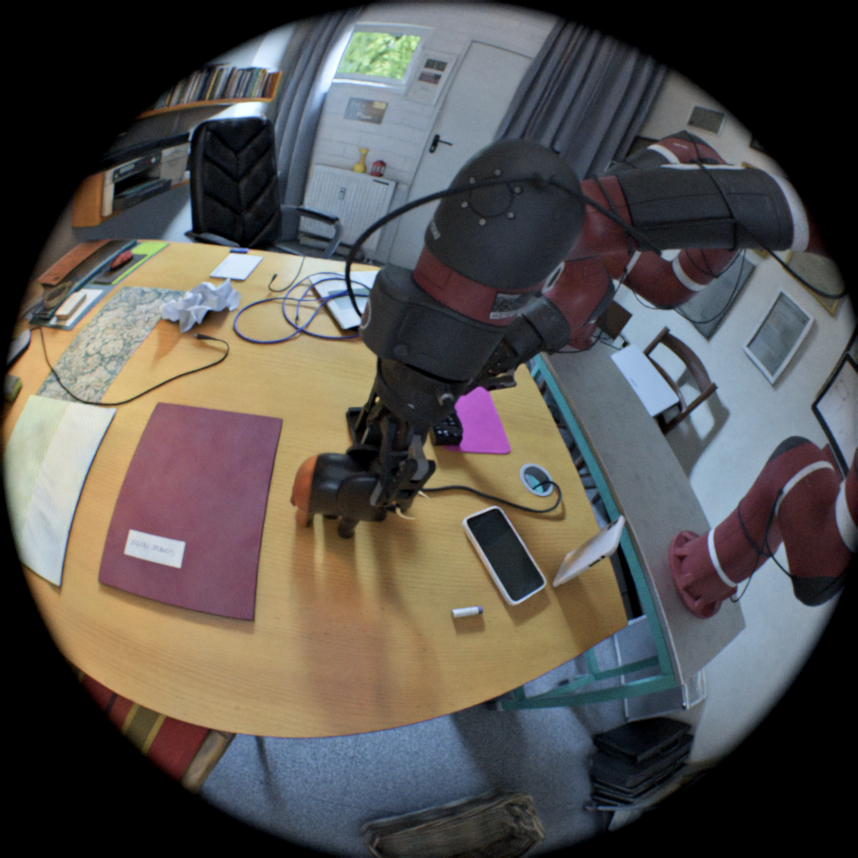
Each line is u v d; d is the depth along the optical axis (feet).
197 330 1.982
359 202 7.530
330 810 1.777
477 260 0.640
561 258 0.669
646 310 5.339
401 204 7.835
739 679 2.210
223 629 1.046
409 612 1.364
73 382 1.334
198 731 1.132
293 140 6.250
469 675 1.245
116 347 1.630
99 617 0.787
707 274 1.896
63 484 1.003
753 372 3.207
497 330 0.789
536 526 1.876
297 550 1.378
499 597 1.533
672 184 0.679
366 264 8.774
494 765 2.584
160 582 1.027
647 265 2.375
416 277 0.763
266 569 1.274
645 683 1.529
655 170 0.712
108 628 0.785
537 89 4.705
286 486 1.551
